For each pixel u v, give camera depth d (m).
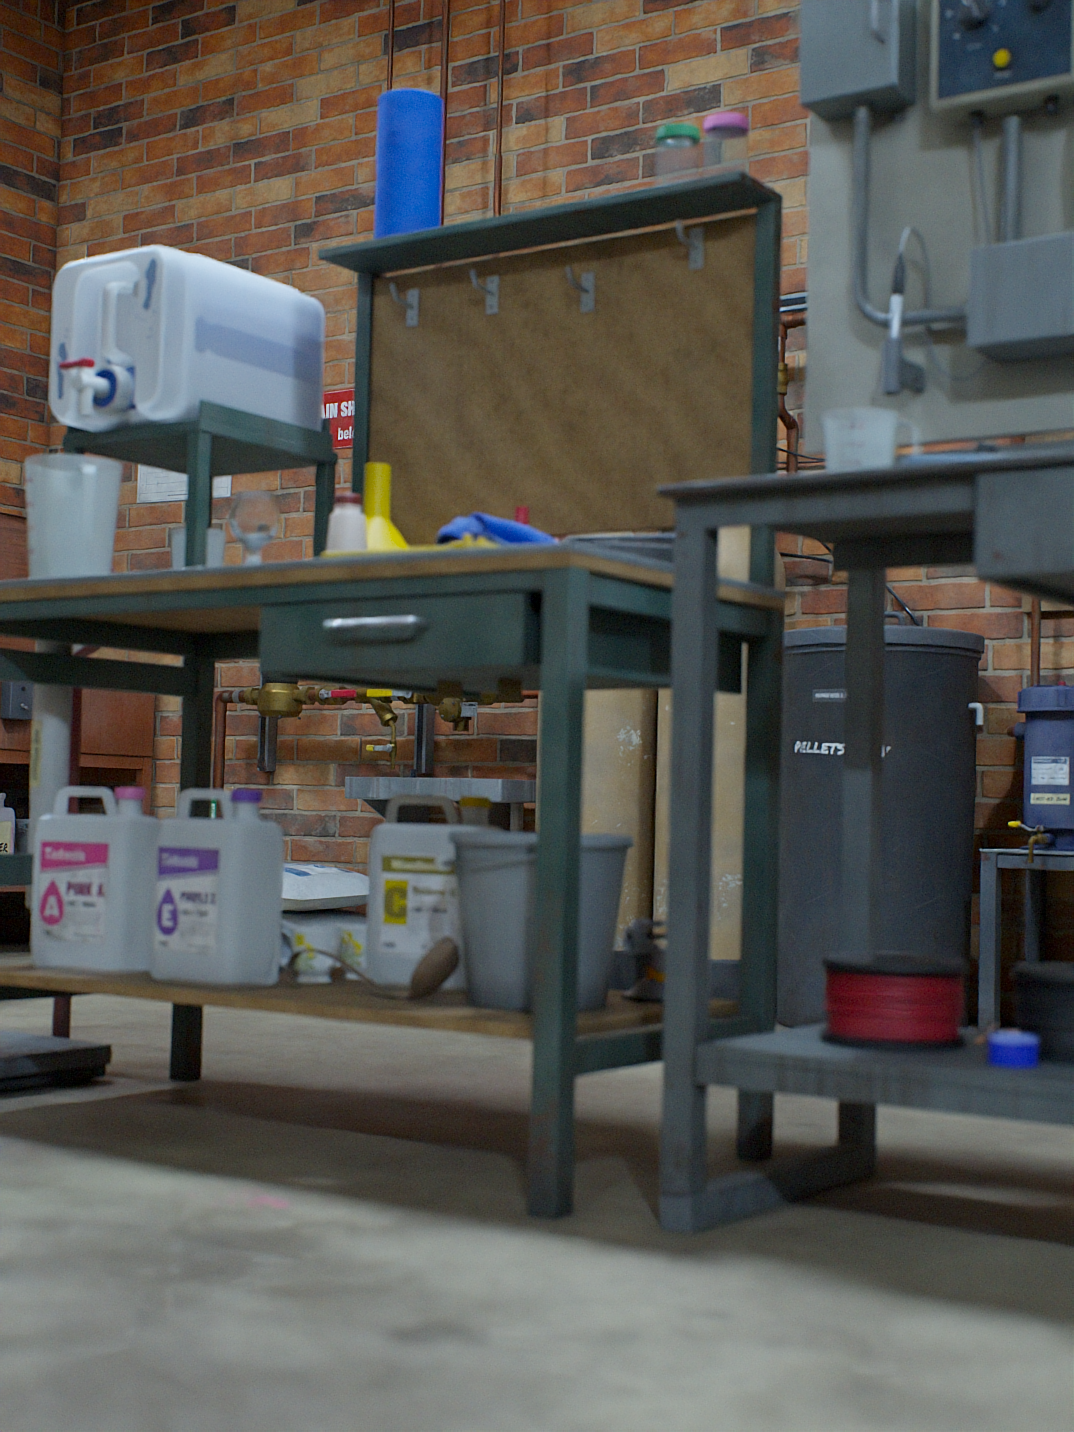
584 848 2.509
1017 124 2.475
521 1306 1.868
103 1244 2.083
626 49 5.353
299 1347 1.707
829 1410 1.565
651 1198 2.410
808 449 2.672
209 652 3.349
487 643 2.373
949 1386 1.640
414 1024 2.441
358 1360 1.672
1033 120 2.512
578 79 5.440
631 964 4.817
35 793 3.147
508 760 5.451
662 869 4.680
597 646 2.433
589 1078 3.485
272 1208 2.292
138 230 6.424
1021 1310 1.902
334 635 2.514
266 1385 1.593
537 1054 2.296
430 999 2.636
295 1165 2.569
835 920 4.310
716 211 2.832
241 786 6.026
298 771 5.895
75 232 6.600
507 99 5.578
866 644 2.627
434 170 3.080
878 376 2.618
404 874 2.795
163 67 6.398
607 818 4.806
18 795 6.436
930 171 2.590
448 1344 1.729
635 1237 2.186
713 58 5.191
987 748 4.650
